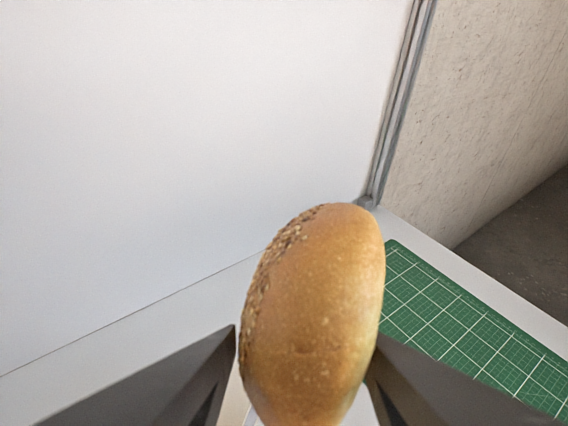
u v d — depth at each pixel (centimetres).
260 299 9.2
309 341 7.8
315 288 8.2
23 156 38.5
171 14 40.3
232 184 59.6
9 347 49.5
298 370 7.9
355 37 59.6
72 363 53.1
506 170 182.5
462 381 7.0
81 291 52.0
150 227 53.8
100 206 47.0
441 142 116.5
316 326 7.9
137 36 39.3
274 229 73.3
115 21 37.3
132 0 37.3
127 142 44.8
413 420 7.0
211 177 56.1
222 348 9.7
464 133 124.5
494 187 184.8
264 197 66.3
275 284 8.9
